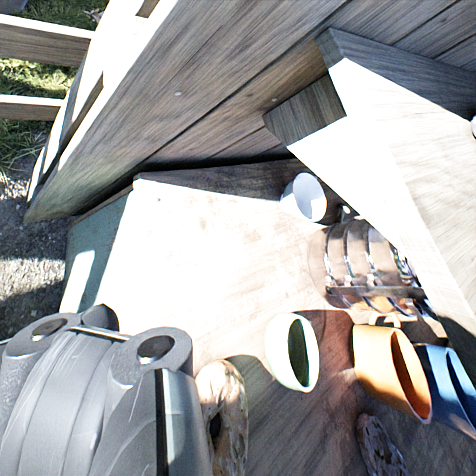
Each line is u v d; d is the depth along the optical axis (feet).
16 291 2.880
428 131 0.883
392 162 0.672
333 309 1.808
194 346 1.327
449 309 0.537
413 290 1.351
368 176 0.982
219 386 1.231
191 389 0.169
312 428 1.422
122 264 1.805
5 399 0.202
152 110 1.156
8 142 3.518
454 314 0.531
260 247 1.800
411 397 1.595
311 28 0.914
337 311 1.815
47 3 5.109
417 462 1.624
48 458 0.176
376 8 0.911
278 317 1.485
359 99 0.779
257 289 1.630
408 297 1.369
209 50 0.886
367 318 1.905
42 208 2.511
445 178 0.766
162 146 1.641
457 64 1.642
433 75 1.264
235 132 1.653
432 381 1.739
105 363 0.193
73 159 1.486
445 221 0.642
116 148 1.463
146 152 1.621
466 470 1.759
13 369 0.207
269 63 1.044
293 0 0.779
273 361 1.372
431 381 1.743
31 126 3.813
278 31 0.885
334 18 0.903
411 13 0.994
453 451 1.770
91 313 0.318
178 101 1.136
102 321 0.314
